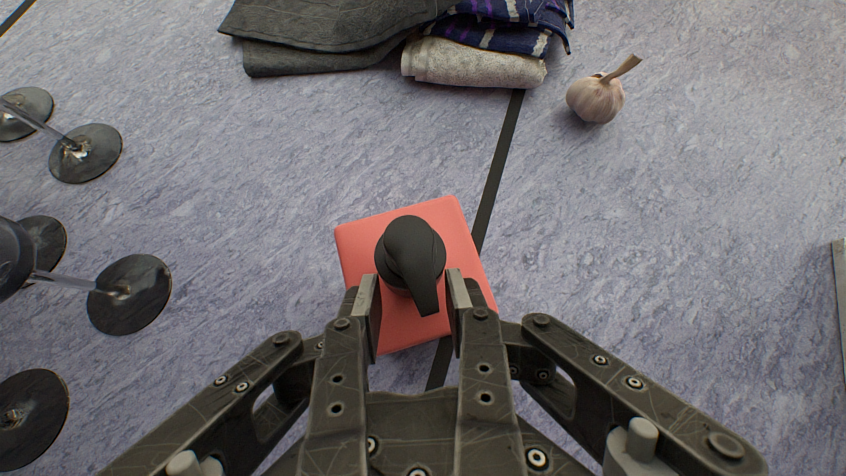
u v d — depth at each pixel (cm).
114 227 32.6
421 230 13.0
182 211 33.1
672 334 29.0
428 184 34.0
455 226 18.9
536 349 10.1
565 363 8.9
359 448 6.0
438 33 36.0
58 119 36.9
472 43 35.6
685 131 36.0
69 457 26.2
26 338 29.2
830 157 34.8
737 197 33.4
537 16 34.7
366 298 12.8
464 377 7.8
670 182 34.0
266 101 37.6
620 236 32.1
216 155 35.3
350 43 37.9
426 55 35.8
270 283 30.7
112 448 26.4
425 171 34.5
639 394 7.6
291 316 29.7
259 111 37.1
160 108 37.3
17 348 28.9
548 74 38.7
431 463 6.5
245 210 33.1
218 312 29.8
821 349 28.6
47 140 36.0
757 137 35.7
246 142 35.8
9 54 40.1
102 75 38.9
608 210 33.0
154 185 34.1
